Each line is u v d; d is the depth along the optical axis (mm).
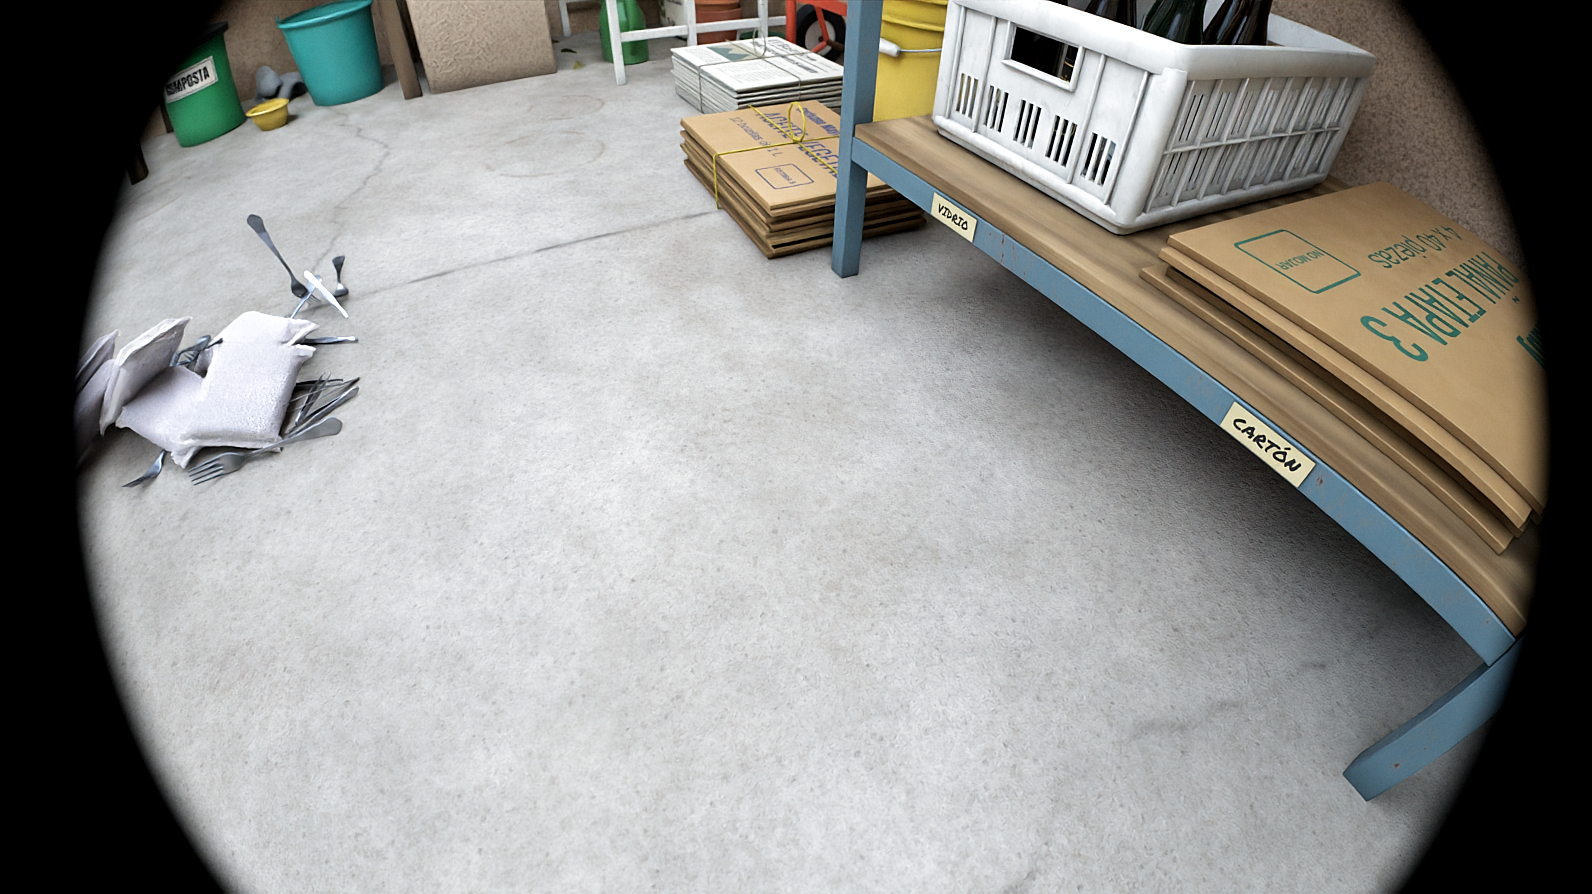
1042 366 786
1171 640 526
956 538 597
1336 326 420
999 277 931
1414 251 525
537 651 503
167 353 645
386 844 393
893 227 995
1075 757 457
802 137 1011
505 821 412
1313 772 444
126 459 622
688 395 725
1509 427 353
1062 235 574
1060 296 566
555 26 1919
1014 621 537
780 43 1465
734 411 709
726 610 536
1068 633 530
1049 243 562
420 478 625
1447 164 634
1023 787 442
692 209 1052
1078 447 687
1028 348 811
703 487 630
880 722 474
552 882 388
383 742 442
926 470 656
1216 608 549
